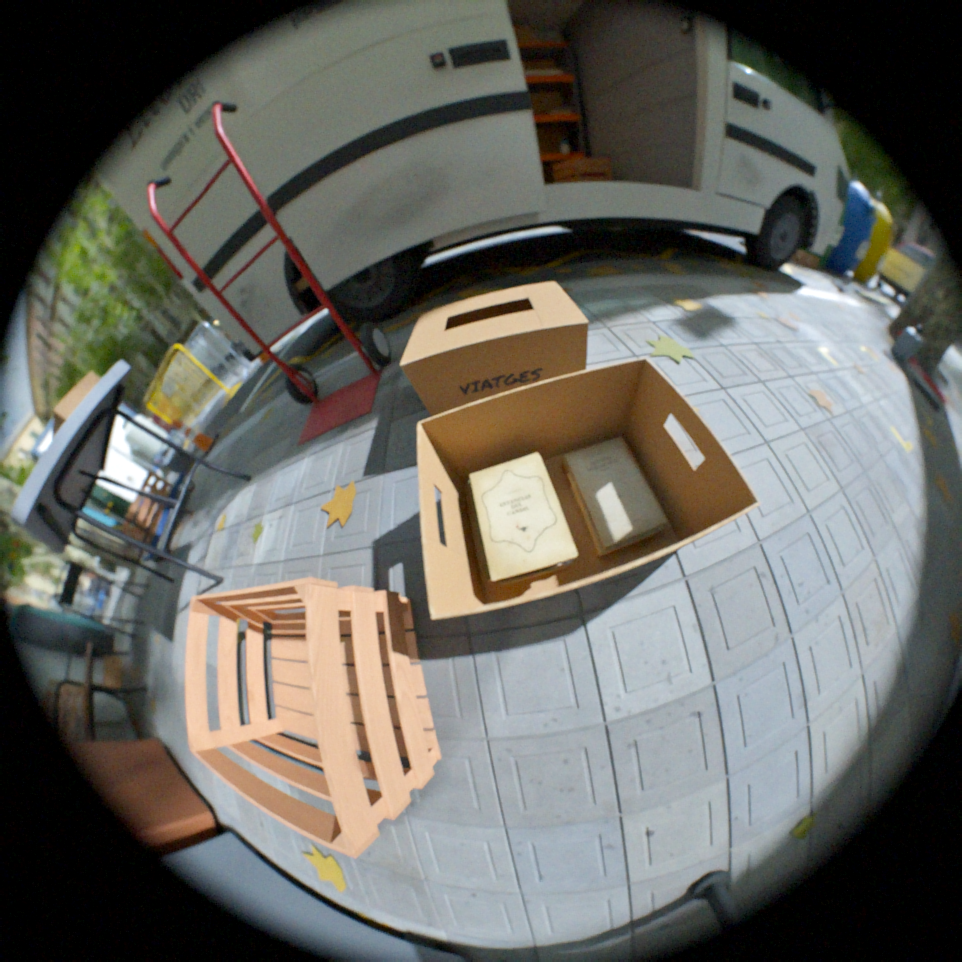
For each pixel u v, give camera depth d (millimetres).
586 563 384
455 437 387
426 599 418
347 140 339
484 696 311
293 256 415
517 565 316
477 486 392
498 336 412
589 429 442
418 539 488
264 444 936
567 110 687
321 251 727
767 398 433
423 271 1913
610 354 633
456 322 615
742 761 128
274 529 614
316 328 1987
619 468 399
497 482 387
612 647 311
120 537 236
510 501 365
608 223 968
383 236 765
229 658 282
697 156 406
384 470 609
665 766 177
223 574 586
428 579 227
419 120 341
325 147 332
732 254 1118
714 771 140
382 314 1192
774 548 287
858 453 261
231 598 262
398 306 1179
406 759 261
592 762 216
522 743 258
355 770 133
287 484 704
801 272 893
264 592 239
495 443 422
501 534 343
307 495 642
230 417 1572
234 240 493
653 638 297
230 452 1102
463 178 602
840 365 387
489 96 281
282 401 1140
